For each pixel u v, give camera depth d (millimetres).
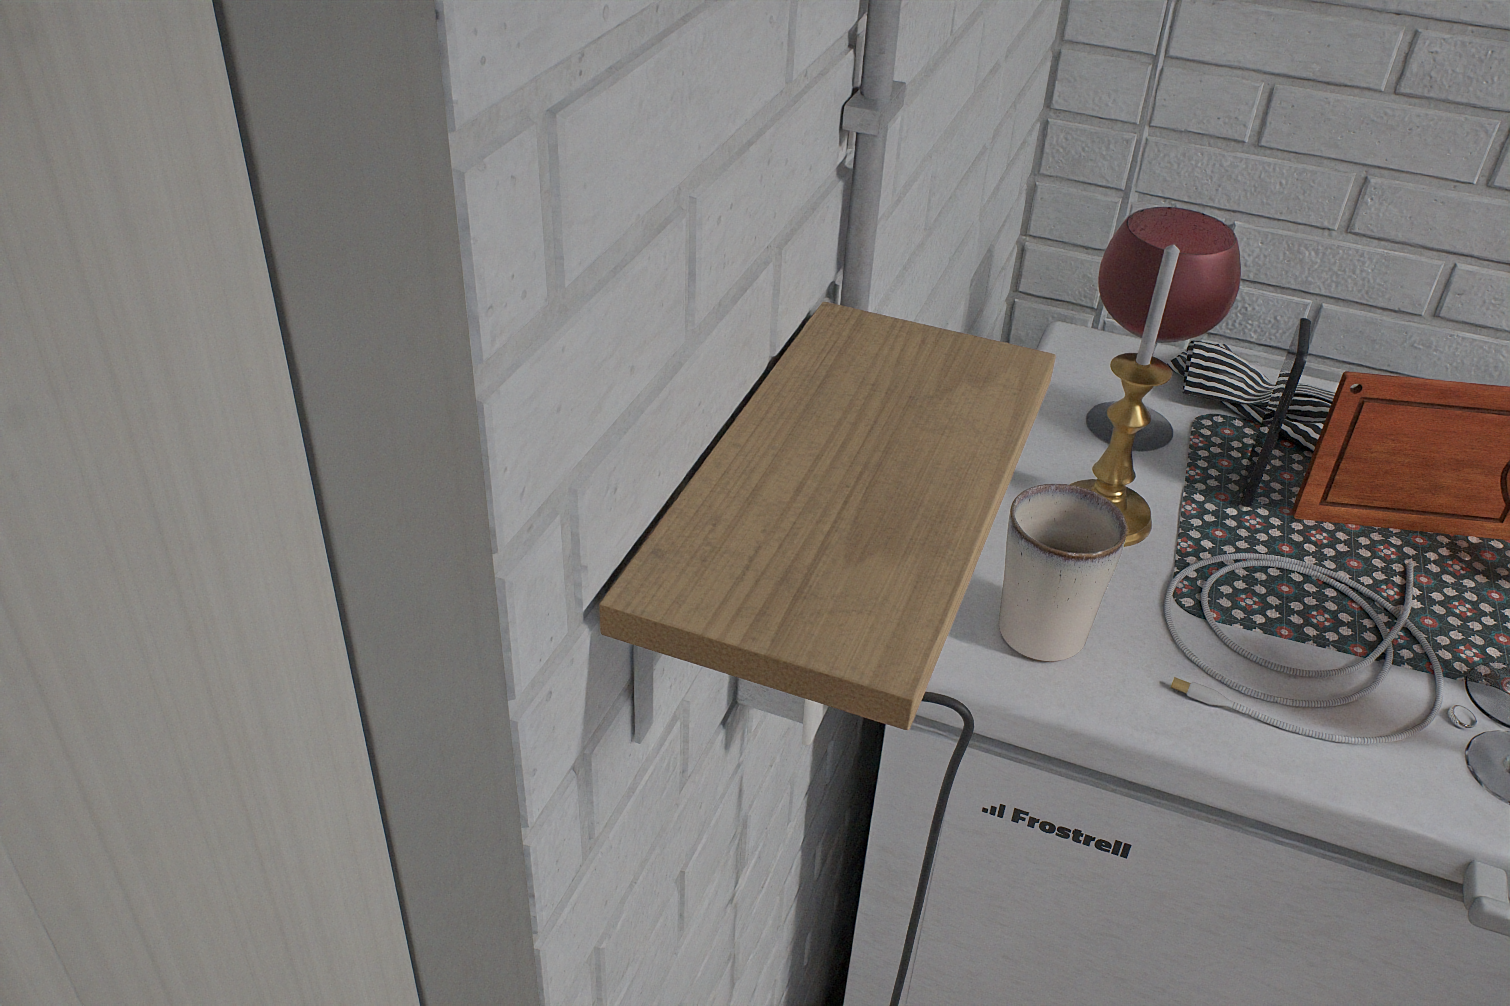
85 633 276
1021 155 1383
